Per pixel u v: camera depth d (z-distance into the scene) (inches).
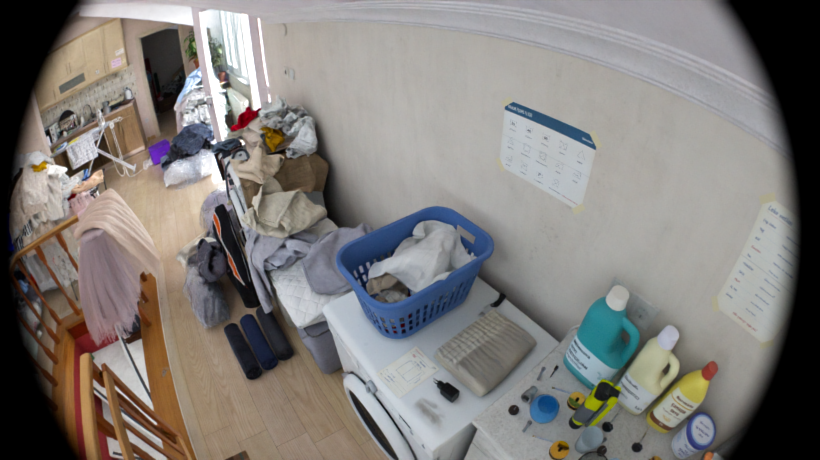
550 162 34.66
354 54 58.05
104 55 144.93
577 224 34.60
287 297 64.09
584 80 27.30
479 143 42.56
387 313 36.54
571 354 33.12
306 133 79.67
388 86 53.65
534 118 34.08
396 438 40.00
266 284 72.65
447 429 32.22
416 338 41.69
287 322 82.91
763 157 15.01
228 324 78.72
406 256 40.70
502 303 45.39
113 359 85.92
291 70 86.13
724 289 21.08
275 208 65.96
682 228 23.95
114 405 33.67
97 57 141.65
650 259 27.92
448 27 37.78
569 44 26.08
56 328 73.79
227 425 61.31
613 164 28.33
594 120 28.26
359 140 69.16
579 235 34.85
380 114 58.94
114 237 63.83
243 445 58.08
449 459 38.60
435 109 46.79
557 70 29.23
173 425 58.63
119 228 66.55
